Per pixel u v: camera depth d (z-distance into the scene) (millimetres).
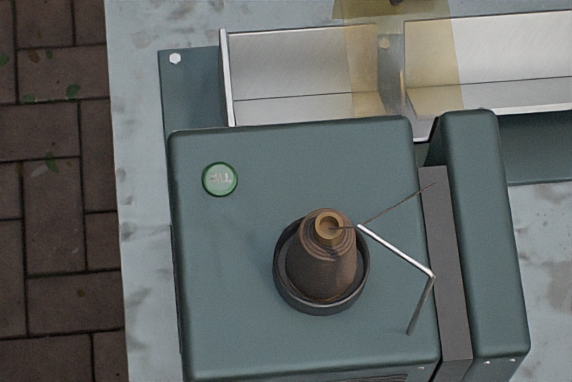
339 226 1505
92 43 2967
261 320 1605
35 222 2845
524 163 1932
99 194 2867
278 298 1613
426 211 1657
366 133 1678
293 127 1678
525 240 1912
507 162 1932
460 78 1917
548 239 1913
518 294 1627
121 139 1934
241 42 1872
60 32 2971
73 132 2904
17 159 2883
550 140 1944
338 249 1518
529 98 1872
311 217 1529
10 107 2916
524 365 1860
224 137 1670
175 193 1649
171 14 1993
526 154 1936
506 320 1616
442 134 1688
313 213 1532
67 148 2893
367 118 1687
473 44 1901
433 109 1854
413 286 1624
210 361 1589
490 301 1622
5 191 2861
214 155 1663
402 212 1650
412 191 1659
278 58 1884
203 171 1650
